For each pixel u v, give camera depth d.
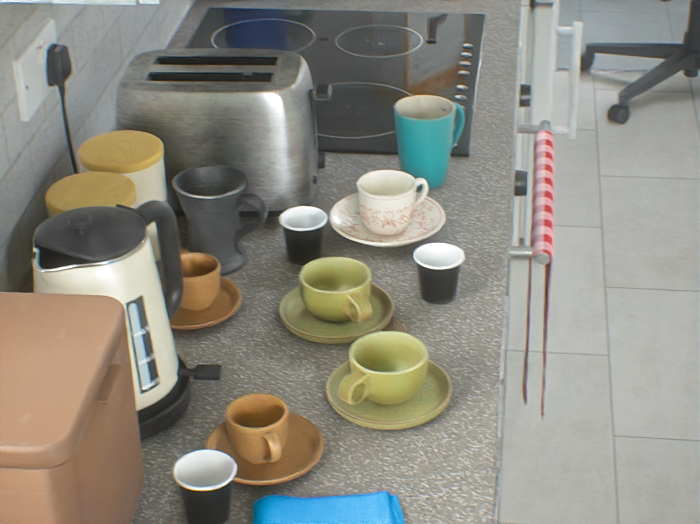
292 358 1.705
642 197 3.958
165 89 1.922
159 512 1.471
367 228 1.961
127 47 2.323
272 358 1.706
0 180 1.784
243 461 1.527
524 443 3.029
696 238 3.758
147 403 1.572
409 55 2.483
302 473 1.500
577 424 3.082
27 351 1.343
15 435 1.232
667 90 4.572
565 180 4.055
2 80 1.775
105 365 1.335
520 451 3.006
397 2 2.724
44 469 1.226
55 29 1.966
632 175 4.073
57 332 1.370
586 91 4.579
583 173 4.090
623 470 2.945
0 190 1.785
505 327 1.949
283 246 1.935
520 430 3.068
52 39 1.926
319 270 1.788
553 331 3.394
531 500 2.871
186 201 1.825
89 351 1.341
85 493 1.277
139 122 1.939
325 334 1.738
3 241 1.803
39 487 1.234
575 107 3.492
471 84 2.371
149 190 1.852
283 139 1.938
